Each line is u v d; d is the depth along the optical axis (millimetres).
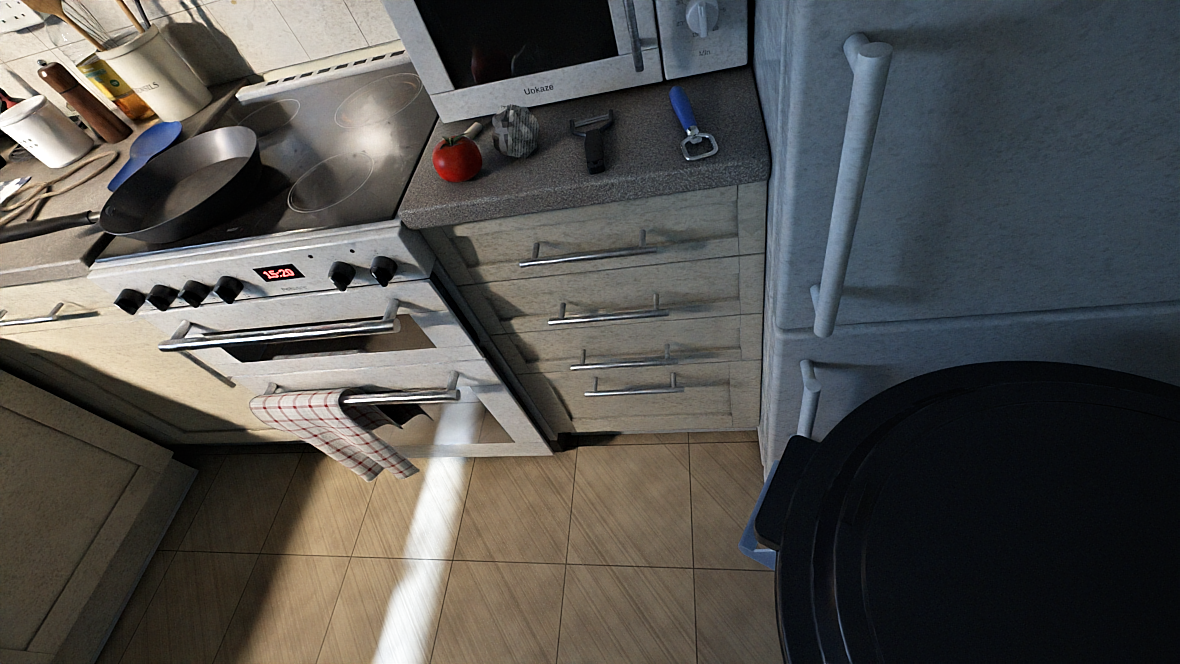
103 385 1331
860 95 384
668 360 934
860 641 459
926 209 532
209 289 869
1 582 1203
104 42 1065
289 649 1302
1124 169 478
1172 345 671
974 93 434
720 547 1202
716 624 1114
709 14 636
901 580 476
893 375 779
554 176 683
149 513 1573
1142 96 425
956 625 448
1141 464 485
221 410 1396
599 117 737
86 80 1263
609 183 653
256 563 1470
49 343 1158
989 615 446
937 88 433
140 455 1502
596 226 753
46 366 1252
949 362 741
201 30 1141
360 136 913
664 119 700
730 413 1169
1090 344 683
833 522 528
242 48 1166
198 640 1375
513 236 783
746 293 830
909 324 690
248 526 1550
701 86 726
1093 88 423
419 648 1230
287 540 1490
